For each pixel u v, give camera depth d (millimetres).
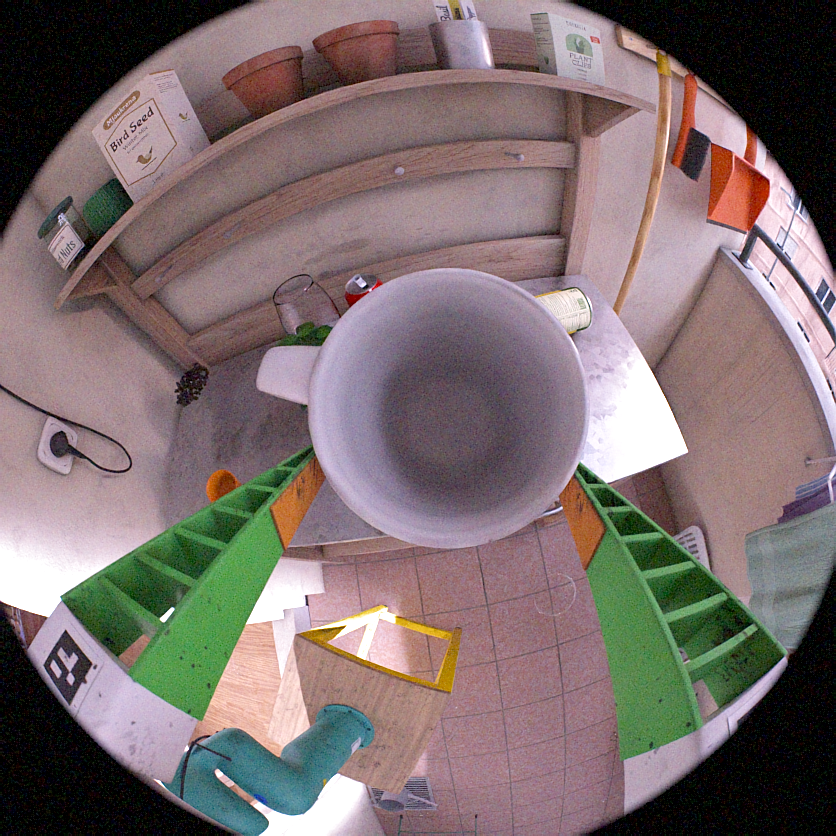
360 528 397
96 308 359
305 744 257
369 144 321
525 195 418
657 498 1028
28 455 186
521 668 865
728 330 533
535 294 524
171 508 469
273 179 339
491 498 123
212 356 611
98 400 375
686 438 862
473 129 307
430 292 101
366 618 830
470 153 323
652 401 387
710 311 593
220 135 237
